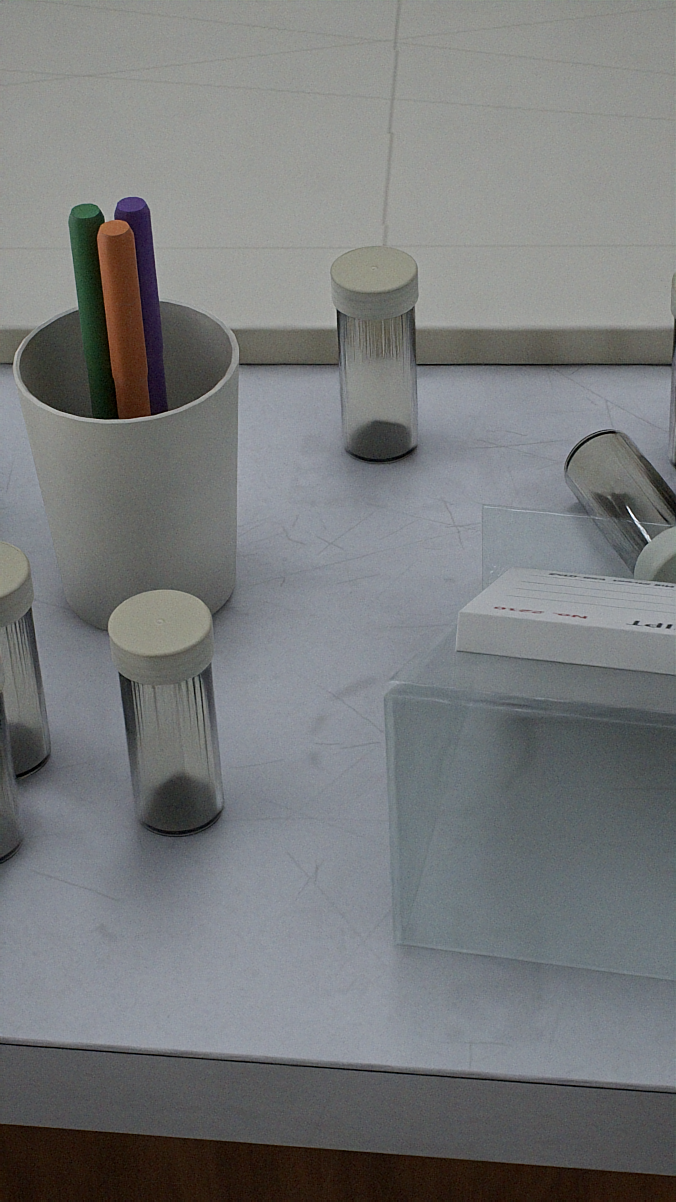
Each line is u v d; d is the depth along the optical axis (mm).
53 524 891
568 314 1019
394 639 901
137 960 791
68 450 854
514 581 851
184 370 907
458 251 1057
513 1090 754
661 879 808
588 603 816
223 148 1128
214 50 1197
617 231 1064
